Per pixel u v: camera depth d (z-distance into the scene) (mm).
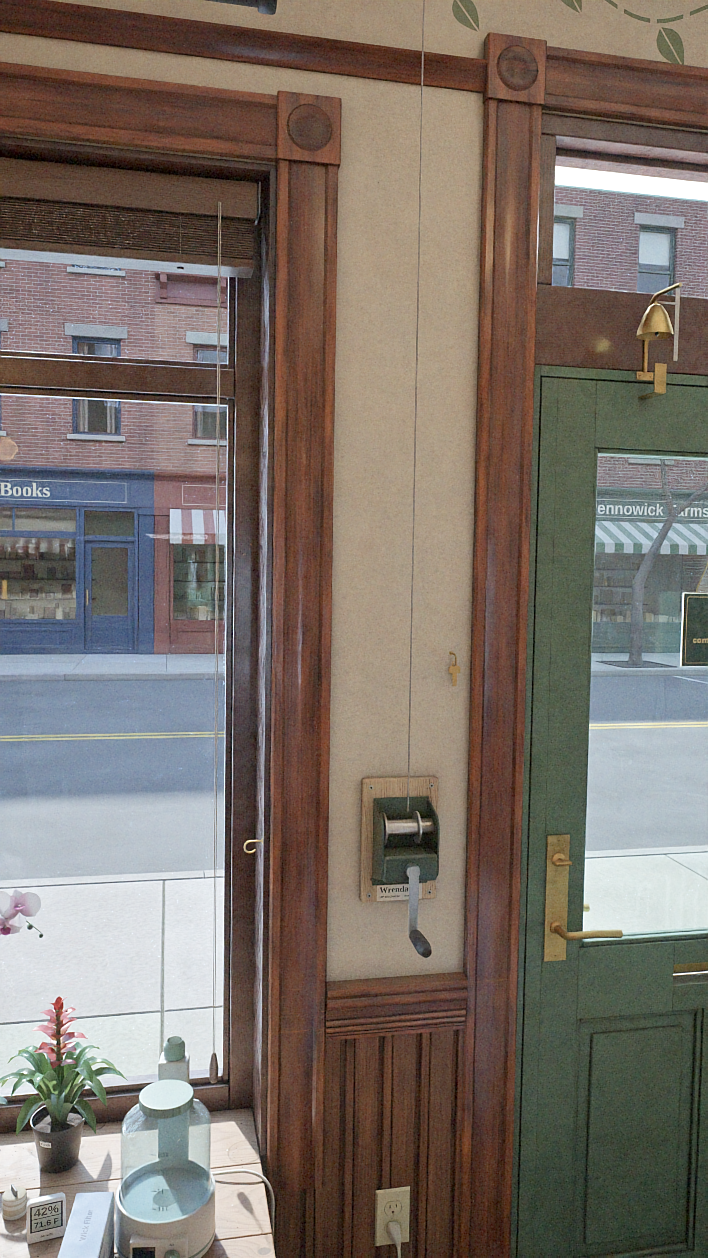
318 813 1737
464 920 1829
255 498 1859
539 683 1832
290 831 1729
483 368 1745
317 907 1747
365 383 1722
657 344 1837
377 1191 1812
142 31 1590
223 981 1927
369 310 1715
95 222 1662
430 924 1816
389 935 1800
